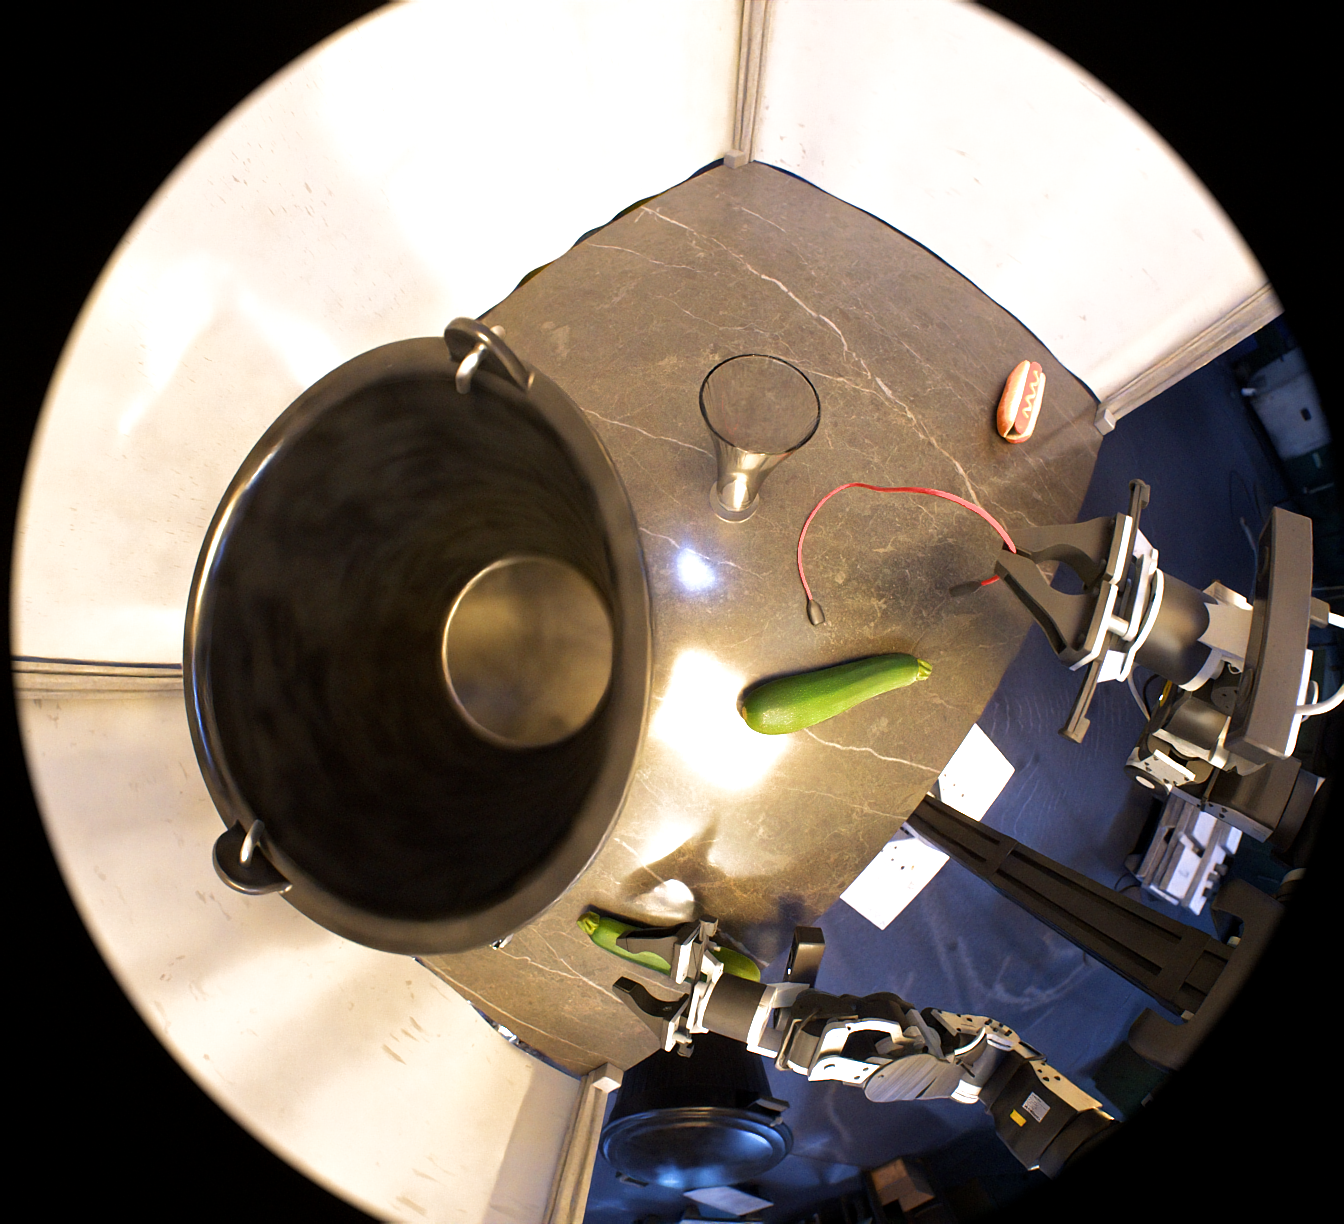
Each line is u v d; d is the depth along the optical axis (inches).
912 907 43.68
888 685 14.63
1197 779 6.40
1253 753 2.82
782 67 12.13
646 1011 11.51
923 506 16.80
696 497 16.88
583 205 17.07
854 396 17.42
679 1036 10.43
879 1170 34.15
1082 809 44.32
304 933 10.80
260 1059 4.89
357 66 3.84
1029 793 45.02
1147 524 49.40
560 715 15.65
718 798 15.55
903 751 15.65
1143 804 43.73
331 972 10.55
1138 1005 36.73
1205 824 31.37
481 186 12.10
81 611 6.41
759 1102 22.96
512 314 18.22
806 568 16.52
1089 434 17.36
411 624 14.20
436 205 11.20
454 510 12.36
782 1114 38.95
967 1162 32.87
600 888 15.14
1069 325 15.62
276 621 8.51
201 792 11.24
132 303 3.87
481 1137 7.96
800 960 11.54
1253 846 28.90
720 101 15.16
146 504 8.30
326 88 3.87
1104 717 45.87
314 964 10.13
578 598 16.14
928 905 43.62
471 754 13.96
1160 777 8.31
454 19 4.19
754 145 18.53
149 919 5.07
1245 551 48.80
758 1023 9.41
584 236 40.07
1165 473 50.70
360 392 6.95
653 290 18.24
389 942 5.27
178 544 10.83
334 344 12.60
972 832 18.53
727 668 16.11
